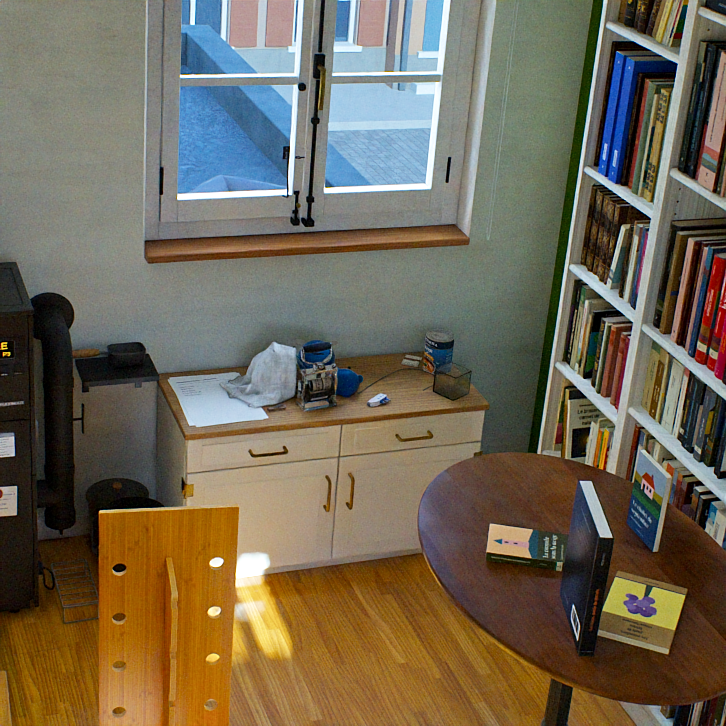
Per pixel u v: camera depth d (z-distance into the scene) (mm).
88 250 4066
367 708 3822
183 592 3232
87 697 3770
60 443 4047
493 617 2944
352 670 3960
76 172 3957
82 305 4131
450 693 3905
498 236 4513
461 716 3823
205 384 4243
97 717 3704
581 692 3955
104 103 3901
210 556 3206
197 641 3298
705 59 3305
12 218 3950
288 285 4332
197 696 3366
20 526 3898
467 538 3204
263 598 4228
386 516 4333
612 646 2888
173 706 3195
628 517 3307
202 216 4215
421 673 3973
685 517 3361
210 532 3179
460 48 4282
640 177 3626
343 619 4167
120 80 3889
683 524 3332
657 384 3634
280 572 4355
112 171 3991
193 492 4065
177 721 3385
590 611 2806
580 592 2857
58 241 4024
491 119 4328
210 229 4254
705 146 3320
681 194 3491
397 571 4410
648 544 3230
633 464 3778
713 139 3287
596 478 3492
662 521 3185
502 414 4818
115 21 3817
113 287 4140
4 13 3711
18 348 3671
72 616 4076
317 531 4272
